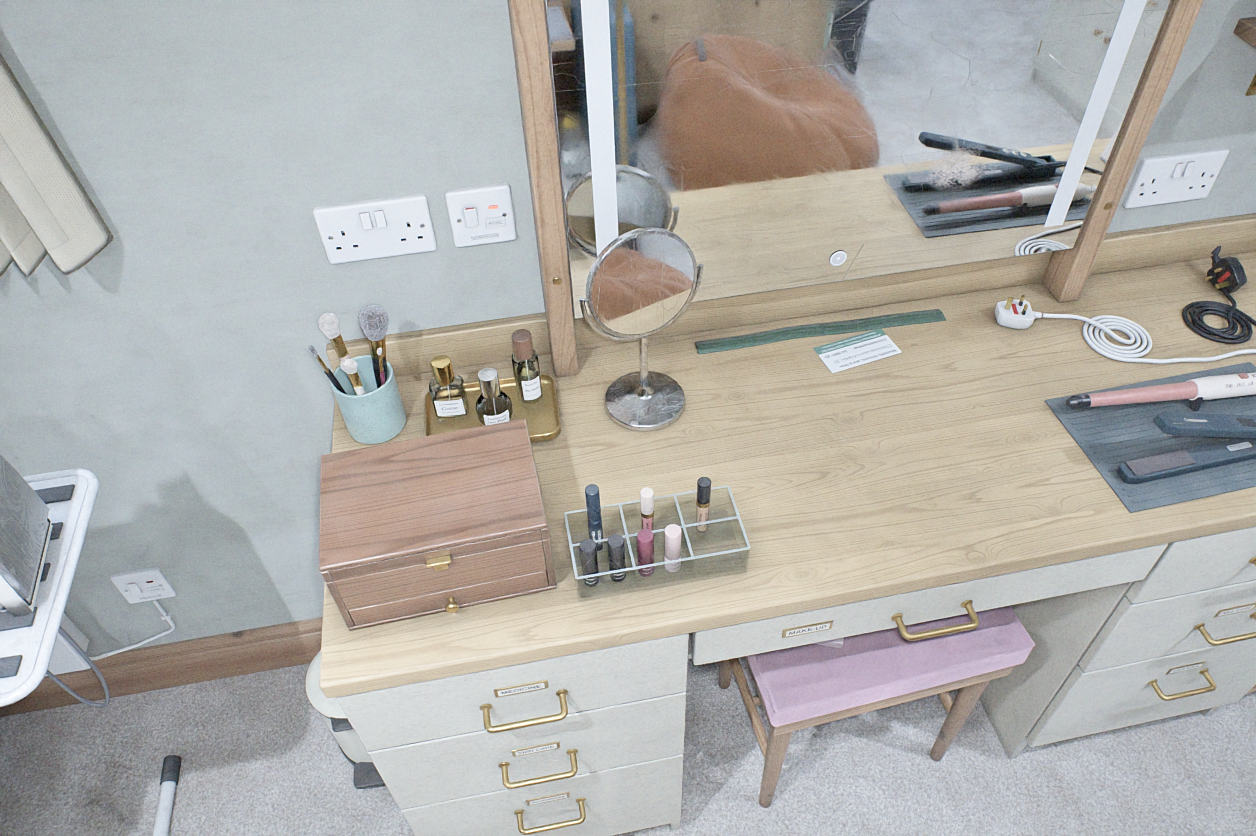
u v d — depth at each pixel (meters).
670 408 1.267
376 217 1.160
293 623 1.774
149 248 1.142
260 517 1.542
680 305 1.176
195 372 1.296
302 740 1.744
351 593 0.994
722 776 1.673
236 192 1.111
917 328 1.391
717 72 1.046
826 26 1.030
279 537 1.588
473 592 1.045
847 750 1.700
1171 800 1.615
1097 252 1.358
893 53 1.070
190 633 1.741
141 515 1.484
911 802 1.629
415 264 1.236
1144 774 1.649
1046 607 1.467
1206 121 1.314
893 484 1.176
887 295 1.417
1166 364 1.319
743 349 1.368
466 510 1.001
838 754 1.695
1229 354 1.321
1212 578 1.242
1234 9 1.188
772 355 1.357
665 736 1.269
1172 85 1.257
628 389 1.290
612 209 1.153
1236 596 1.301
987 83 1.123
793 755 1.696
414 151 1.117
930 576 1.078
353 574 0.971
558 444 1.243
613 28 0.986
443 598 1.040
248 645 1.778
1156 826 1.584
